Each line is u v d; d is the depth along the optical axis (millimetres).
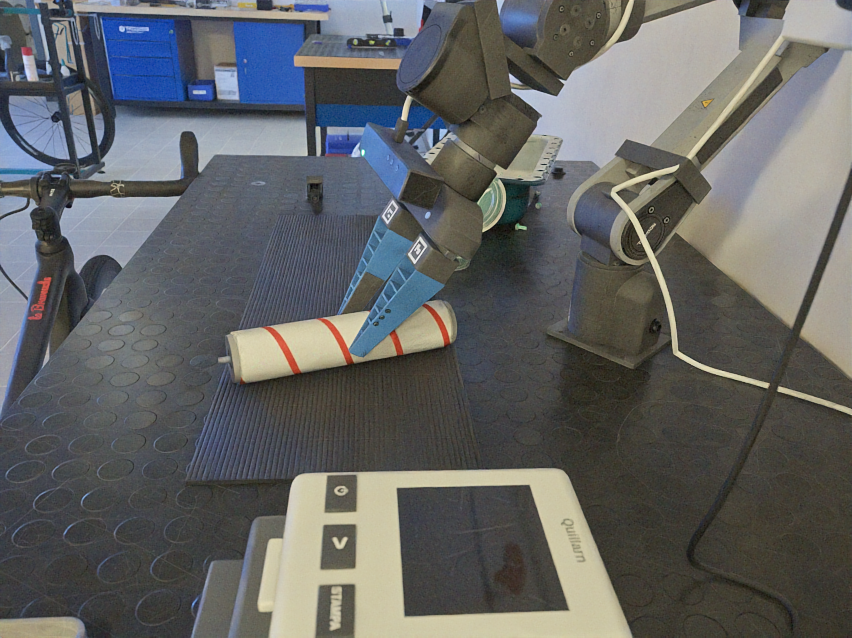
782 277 794
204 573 419
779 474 523
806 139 751
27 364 898
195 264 844
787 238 784
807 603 415
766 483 513
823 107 723
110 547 435
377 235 631
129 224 3585
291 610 286
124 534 445
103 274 1353
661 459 534
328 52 2963
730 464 532
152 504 470
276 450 521
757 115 844
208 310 734
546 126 1823
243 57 5750
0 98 4183
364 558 313
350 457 516
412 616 286
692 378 645
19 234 3400
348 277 816
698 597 416
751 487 509
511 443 545
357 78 2939
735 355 687
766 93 636
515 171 1231
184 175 1241
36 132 5348
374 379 615
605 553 445
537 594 298
